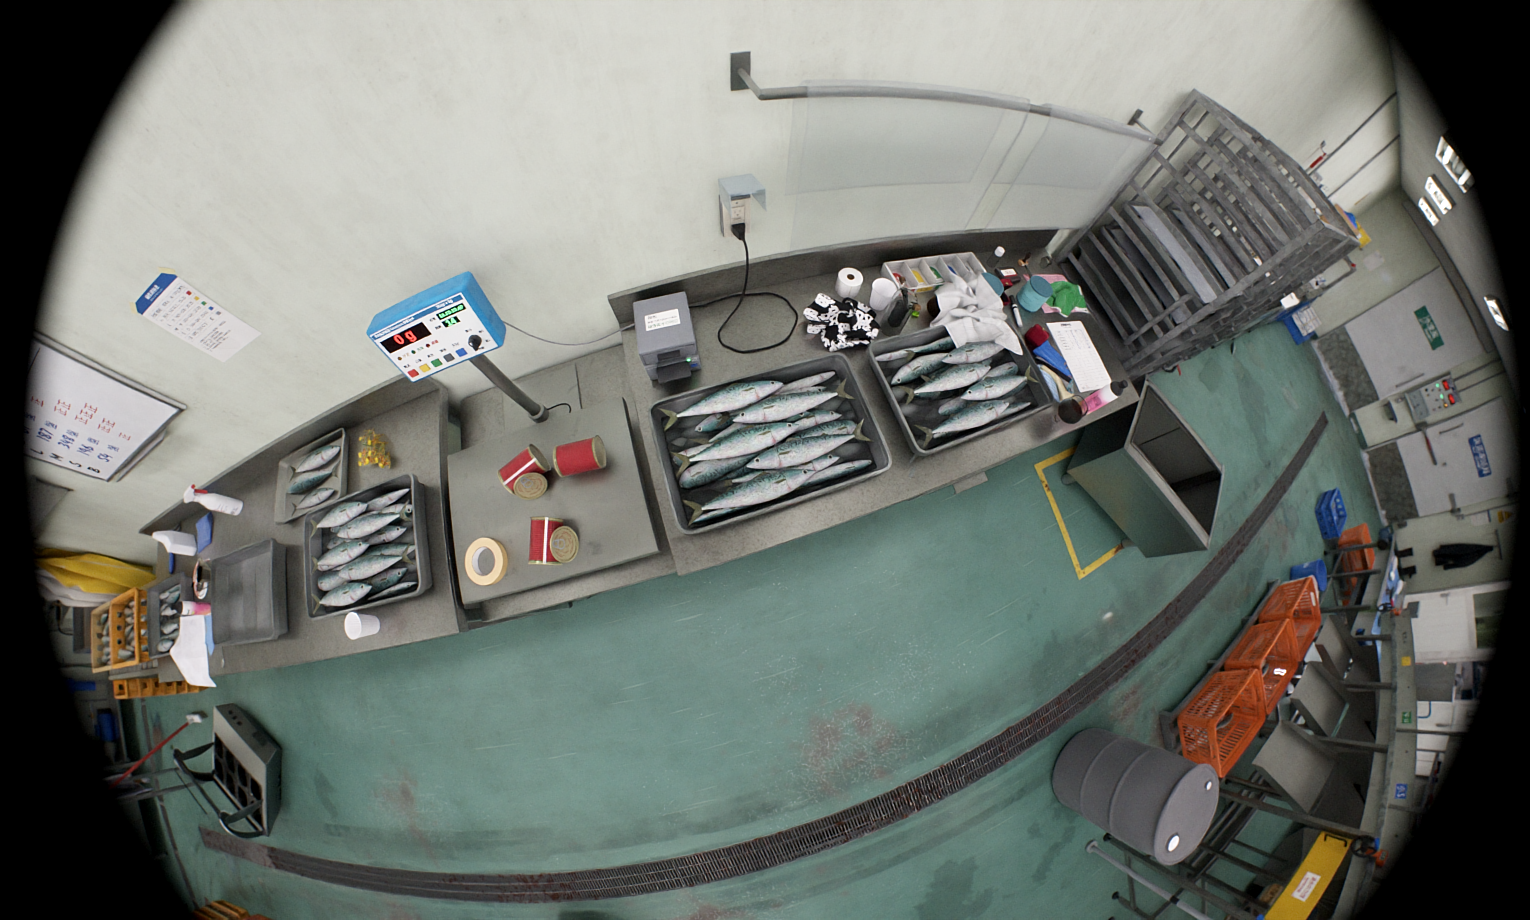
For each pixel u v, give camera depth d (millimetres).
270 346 568
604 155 647
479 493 942
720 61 538
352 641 758
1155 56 542
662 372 1008
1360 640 959
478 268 759
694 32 472
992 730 1532
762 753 1477
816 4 464
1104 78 638
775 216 967
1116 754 1184
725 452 927
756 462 923
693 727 1499
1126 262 1177
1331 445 2400
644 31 444
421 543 829
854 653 1645
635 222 839
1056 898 1163
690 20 449
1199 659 1632
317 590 758
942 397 1090
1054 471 1986
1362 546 1498
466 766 1308
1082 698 1581
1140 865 1178
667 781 1404
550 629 1586
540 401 1141
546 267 853
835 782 1443
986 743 1512
